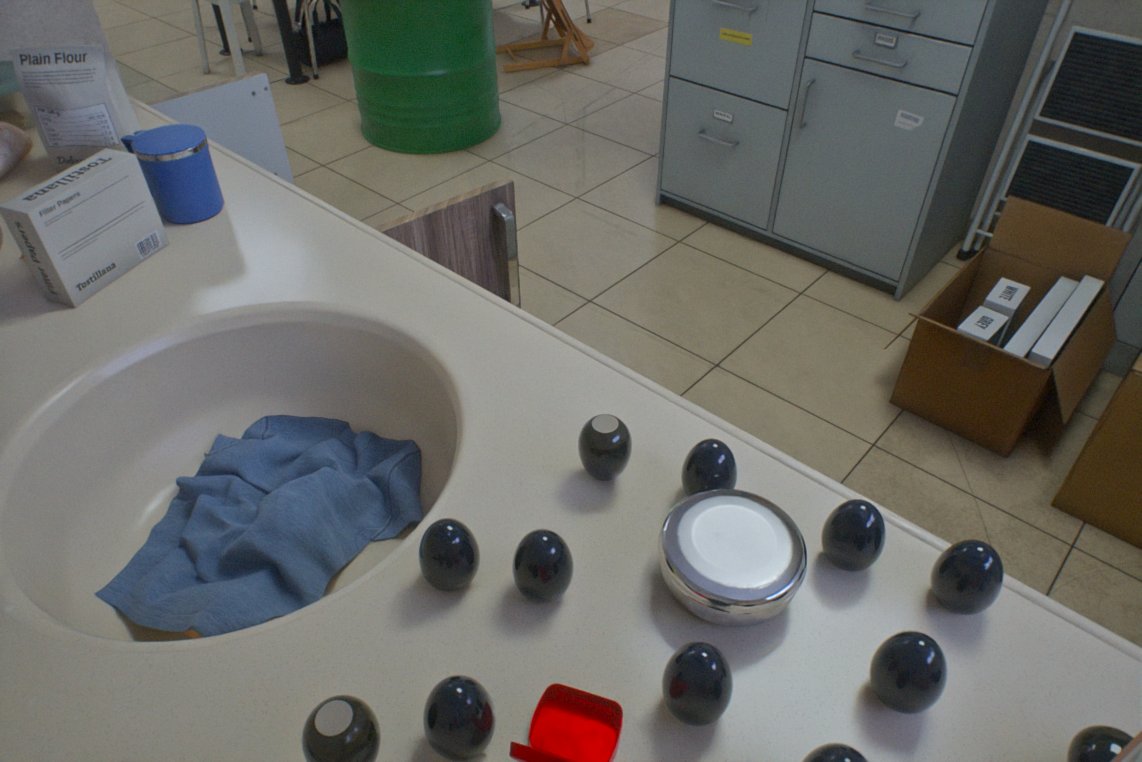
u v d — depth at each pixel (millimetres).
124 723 536
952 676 558
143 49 4132
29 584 676
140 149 972
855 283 2479
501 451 725
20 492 730
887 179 2233
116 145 1108
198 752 521
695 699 500
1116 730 486
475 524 662
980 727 531
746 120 2443
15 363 824
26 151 1172
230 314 890
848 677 558
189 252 984
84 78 1056
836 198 2369
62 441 791
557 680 557
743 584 557
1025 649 573
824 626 588
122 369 840
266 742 526
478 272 1261
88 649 578
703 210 2760
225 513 831
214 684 557
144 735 530
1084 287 1934
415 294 913
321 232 1019
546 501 680
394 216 2810
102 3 4743
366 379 929
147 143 983
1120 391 1574
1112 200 2236
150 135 1001
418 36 2892
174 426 904
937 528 1758
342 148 3228
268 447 901
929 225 2276
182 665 568
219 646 579
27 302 906
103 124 1088
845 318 2342
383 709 542
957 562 567
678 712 513
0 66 1254
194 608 720
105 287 928
